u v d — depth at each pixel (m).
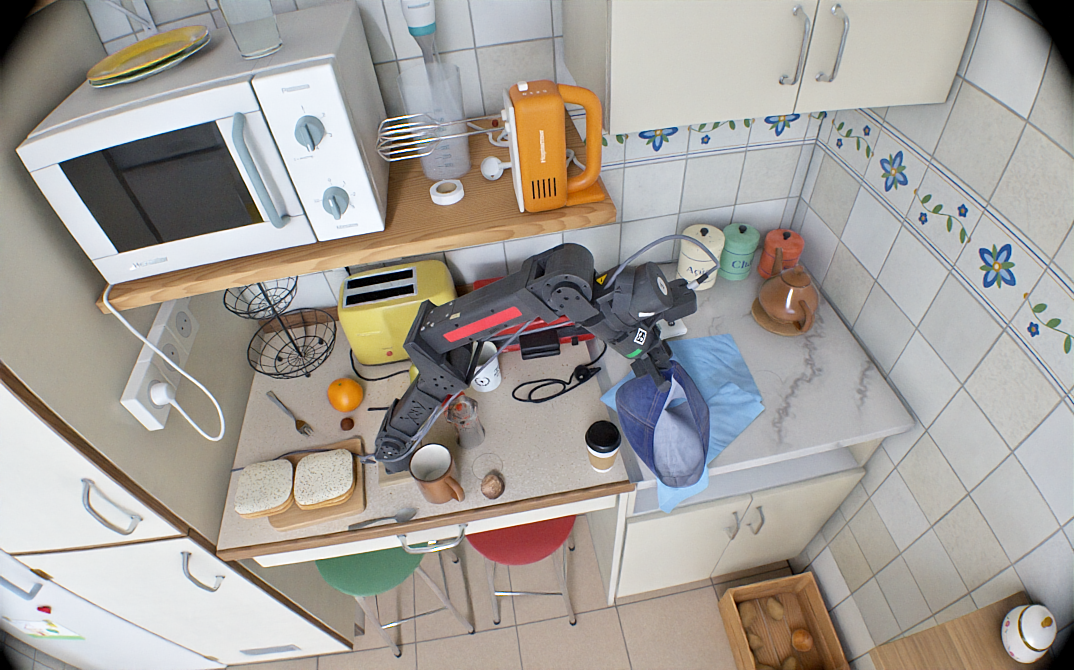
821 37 0.705
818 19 0.685
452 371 0.748
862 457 1.205
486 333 0.699
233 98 0.603
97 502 0.780
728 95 0.756
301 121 0.625
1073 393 0.669
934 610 1.032
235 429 1.136
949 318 0.909
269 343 1.338
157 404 0.836
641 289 0.613
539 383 1.180
